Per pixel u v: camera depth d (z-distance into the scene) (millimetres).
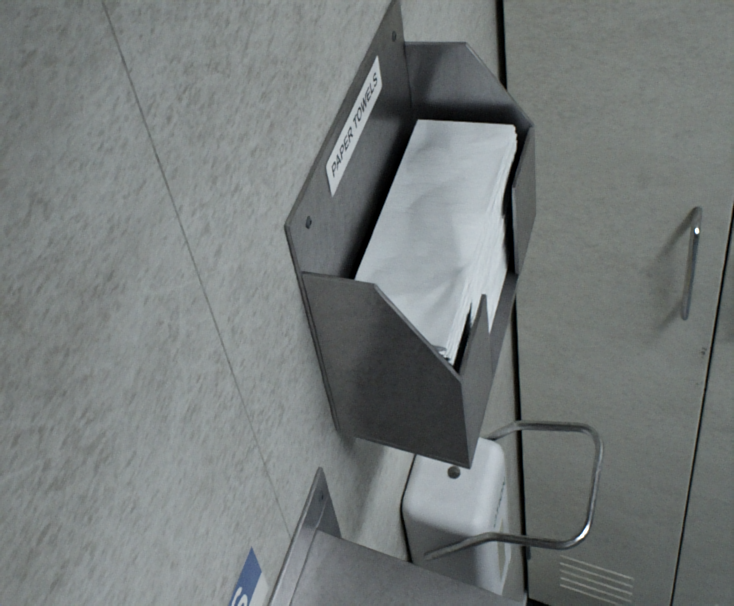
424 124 725
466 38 904
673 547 1468
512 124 704
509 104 694
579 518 1550
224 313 486
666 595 1567
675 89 953
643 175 1041
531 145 696
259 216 513
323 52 572
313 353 613
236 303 498
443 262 615
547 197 1133
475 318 587
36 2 325
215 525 504
